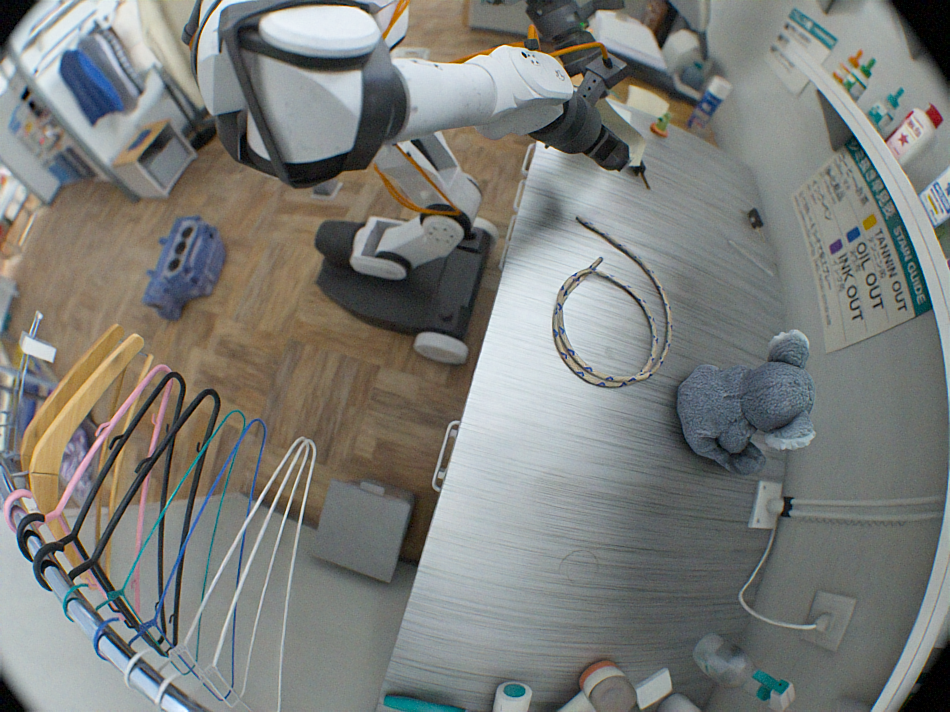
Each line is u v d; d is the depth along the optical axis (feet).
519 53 0.727
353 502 2.770
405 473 3.957
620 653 1.076
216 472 3.828
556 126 1.094
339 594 2.270
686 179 1.799
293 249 4.744
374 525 2.723
